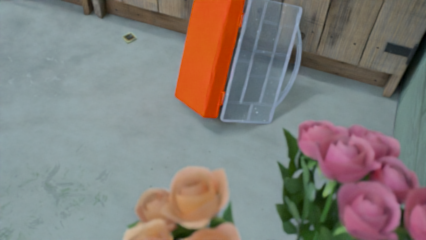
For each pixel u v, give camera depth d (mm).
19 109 1184
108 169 1089
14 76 1248
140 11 1354
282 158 1122
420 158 860
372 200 460
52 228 999
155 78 1260
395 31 1058
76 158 1104
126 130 1156
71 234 993
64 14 1399
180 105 1208
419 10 999
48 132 1145
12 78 1244
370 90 1259
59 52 1306
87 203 1036
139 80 1254
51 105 1195
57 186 1059
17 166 1086
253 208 1042
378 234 454
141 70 1275
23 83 1235
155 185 1068
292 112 1206
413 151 929
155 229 475
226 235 454
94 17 1395
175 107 1203
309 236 598
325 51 1170
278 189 1072
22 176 1071
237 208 1040
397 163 526
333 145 493
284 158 1122
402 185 492
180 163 1105
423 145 866
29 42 1325
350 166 478
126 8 1364
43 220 1009
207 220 446
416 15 1011
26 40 1330
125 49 1321
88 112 1185
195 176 461
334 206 578
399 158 1029
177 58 1306
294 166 587
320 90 1253
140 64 1289
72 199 1041
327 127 550
